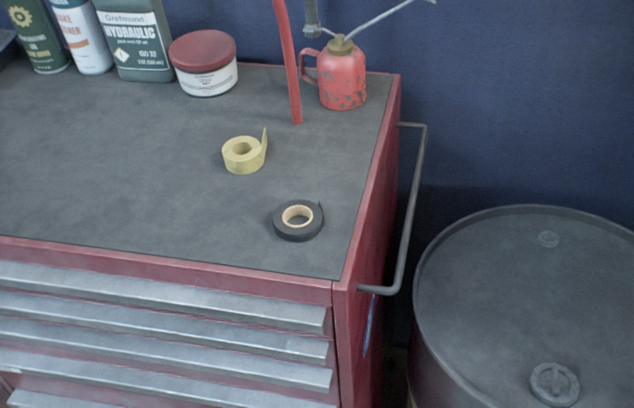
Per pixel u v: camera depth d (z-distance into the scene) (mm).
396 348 1907
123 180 996
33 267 948
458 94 1219
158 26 1102
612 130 1202
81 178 1006
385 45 1179
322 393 1038
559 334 1089
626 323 1097
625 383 1023
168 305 891
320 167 986
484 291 1159
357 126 1051
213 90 1122
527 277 1175
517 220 1275
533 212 1282
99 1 1075
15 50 1264
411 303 1735
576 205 1351
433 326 1115
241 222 914
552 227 1256
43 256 928
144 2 1064
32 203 973
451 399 1087
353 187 949
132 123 1099
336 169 980
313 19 1108
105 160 1034
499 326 1106
